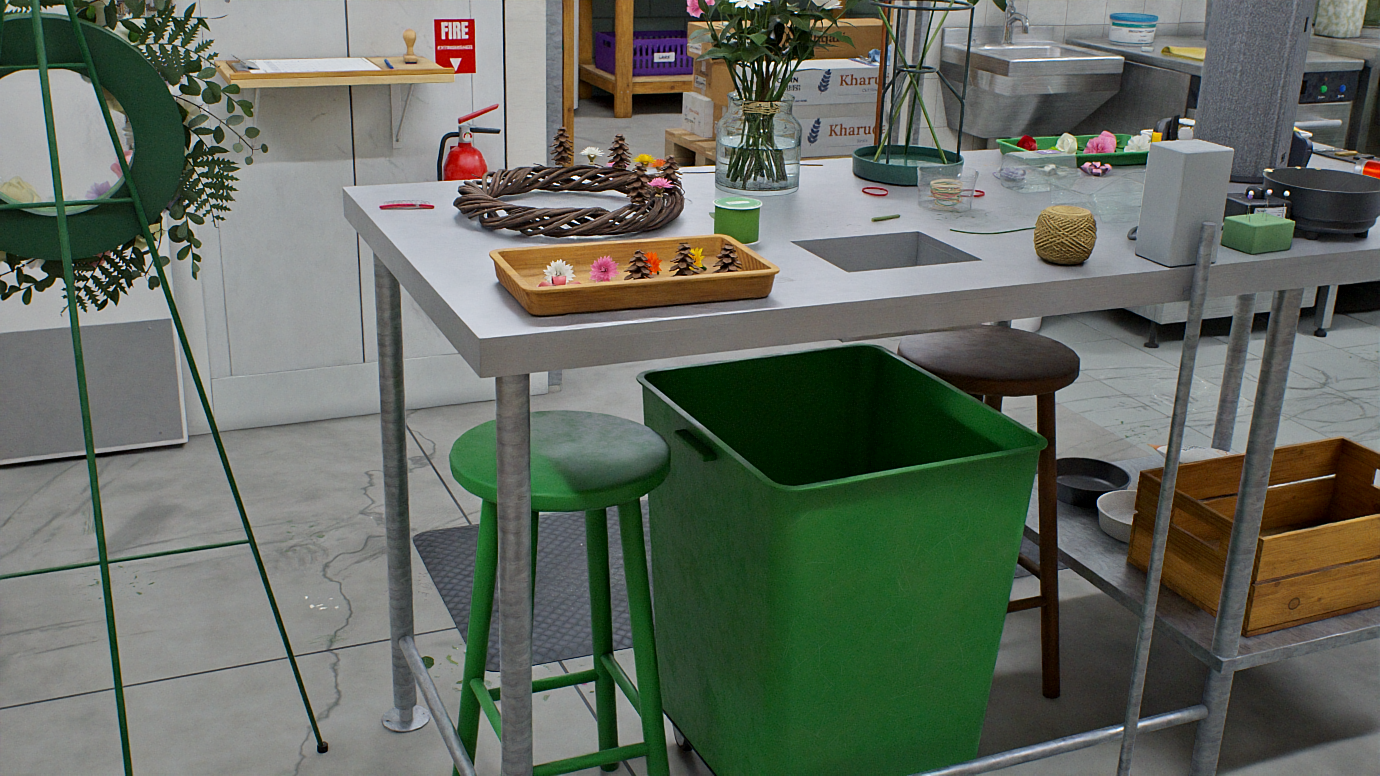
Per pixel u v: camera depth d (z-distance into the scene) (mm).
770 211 2109
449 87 3568
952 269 1843
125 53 1765
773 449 2354
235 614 2774
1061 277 1823
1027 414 3903
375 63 3368
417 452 3533
